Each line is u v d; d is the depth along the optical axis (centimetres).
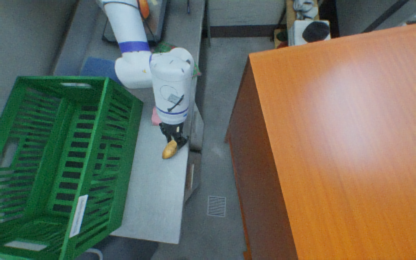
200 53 173.6
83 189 38.1
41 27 58.9
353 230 19.4
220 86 161.0
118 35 34.8
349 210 19.9
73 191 57.9
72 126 64.9
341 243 19.2
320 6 133.3
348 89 23.9
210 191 136.4
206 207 133.5
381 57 24.6
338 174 21.1
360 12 96.1
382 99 23.0
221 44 173.9
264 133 25.0
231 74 163.2
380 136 21.8
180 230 52.9
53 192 58.6
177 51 39.0
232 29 164.5
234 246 124.3
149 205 55.2
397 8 66.4
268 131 23.5
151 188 56.6
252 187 42.1
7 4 49.4
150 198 55.7
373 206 19.8
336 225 19.7
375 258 18.5
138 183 57.5
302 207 20.5
